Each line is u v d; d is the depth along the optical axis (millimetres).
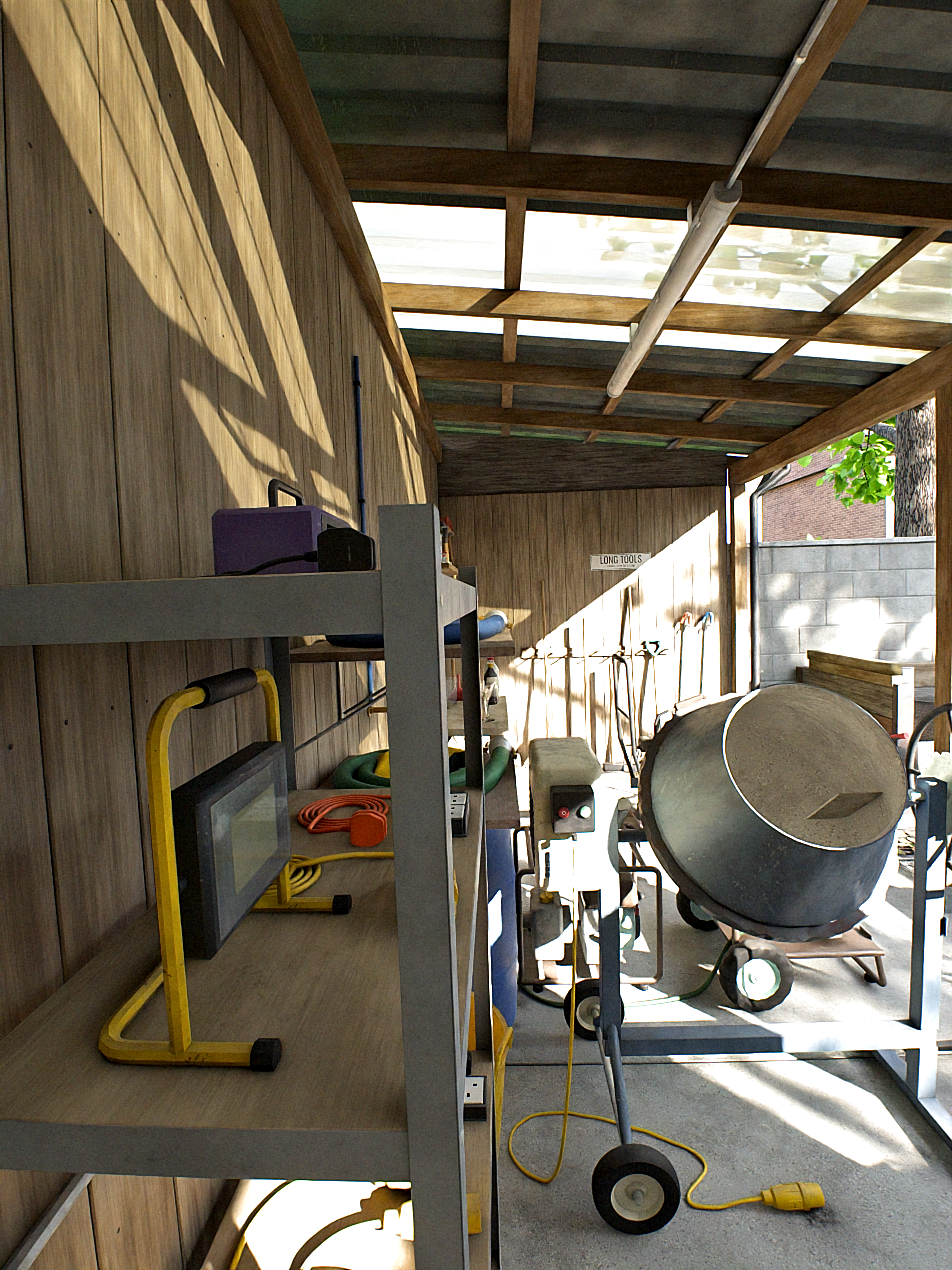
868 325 2468
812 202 1693
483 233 2243
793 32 1319
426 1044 383
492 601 4908
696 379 3281
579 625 4893
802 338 2506
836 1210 1313
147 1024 498
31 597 378
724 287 2438
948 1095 1601
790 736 1765
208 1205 855
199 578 374
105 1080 437
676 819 1462
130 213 754
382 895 715
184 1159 397
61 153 629
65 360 634
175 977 444
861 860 1246
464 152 1722
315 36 1457
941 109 1478
